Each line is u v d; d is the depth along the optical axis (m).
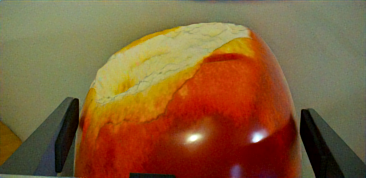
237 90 0.192
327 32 0.222
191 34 0.213
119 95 0.203
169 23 0.224
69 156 0.253
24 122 0.247
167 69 0.203
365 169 0.168
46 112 0.244
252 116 0.191
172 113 0.188
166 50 0.211
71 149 0.251
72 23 0.227
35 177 0.104
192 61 0.201
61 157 0.185
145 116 0.192
